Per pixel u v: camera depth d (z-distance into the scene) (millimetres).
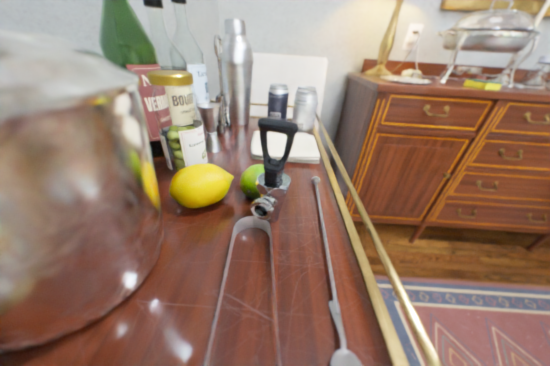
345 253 240
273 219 269
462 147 996
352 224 274
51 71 98
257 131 518
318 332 171
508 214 1209
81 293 138
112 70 132
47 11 321
